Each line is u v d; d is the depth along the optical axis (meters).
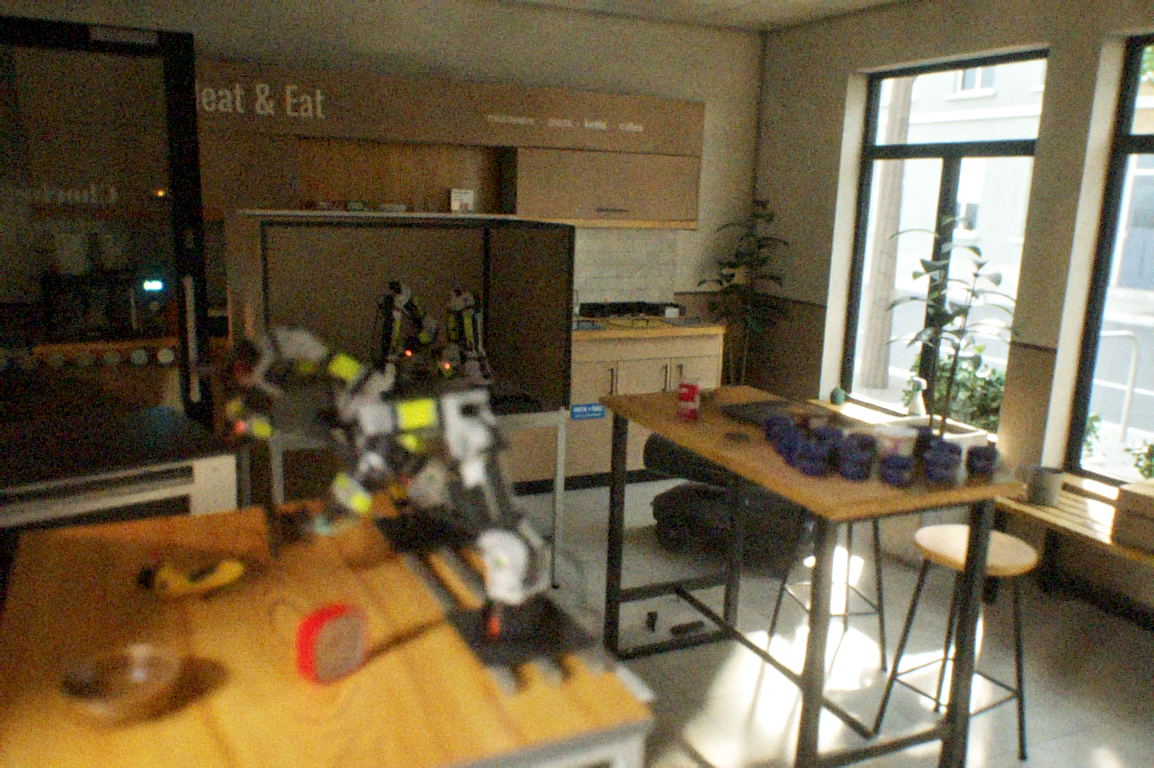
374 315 4.223
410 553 1.917
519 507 4.188
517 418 3.636
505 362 4.301
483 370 3.631
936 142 4.731
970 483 2.303
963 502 2.344
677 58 5.467
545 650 1.510
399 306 3.459
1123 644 3.568
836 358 5.415
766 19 5.272
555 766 1.345
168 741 1.285
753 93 5.728
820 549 2.188
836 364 5.424
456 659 1.535
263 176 4.424
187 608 1.684
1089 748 2.874
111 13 4.246
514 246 4.116
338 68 4.700
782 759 2.765
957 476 2.358
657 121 5.220
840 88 5.103
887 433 2.337
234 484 2.611
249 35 4.500
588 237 5.452
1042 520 3.603
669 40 5.422
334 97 4.483
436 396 1.572
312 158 4.733
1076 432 4.089
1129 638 3.619
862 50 4.933
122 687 1.401
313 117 4.462
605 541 4.442
